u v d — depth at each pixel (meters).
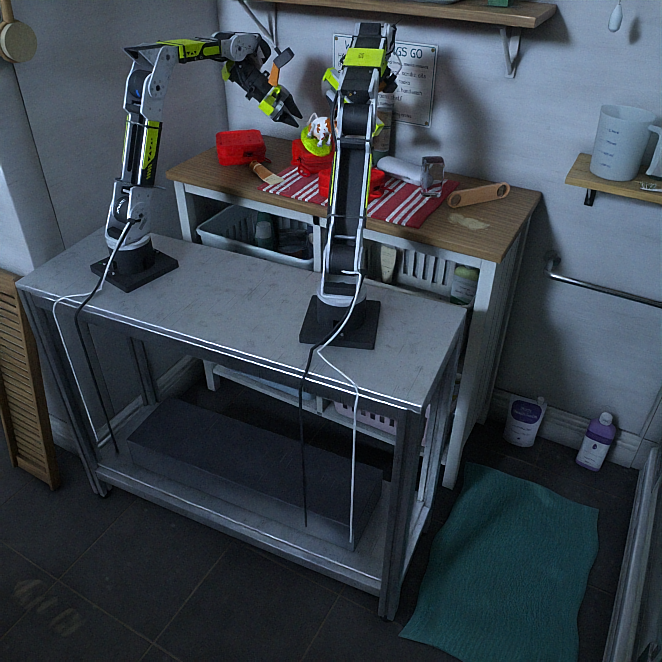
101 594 1.512
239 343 1.133
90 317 1.256
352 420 1.871
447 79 1.503
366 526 1.513
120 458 1.685
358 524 1.416
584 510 1.712
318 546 1.466
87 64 1.385
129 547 1.624
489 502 1.736
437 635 1.425
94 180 1.510
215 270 1.341
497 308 1.588
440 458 1.486
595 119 1.383
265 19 1.656
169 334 1.172
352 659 1.389
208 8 1.677
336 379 1.053
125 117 1.537
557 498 1.747
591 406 1.815
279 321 1.189
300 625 1.455
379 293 1.269
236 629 1.445
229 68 1.364
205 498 1.579
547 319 1.731
